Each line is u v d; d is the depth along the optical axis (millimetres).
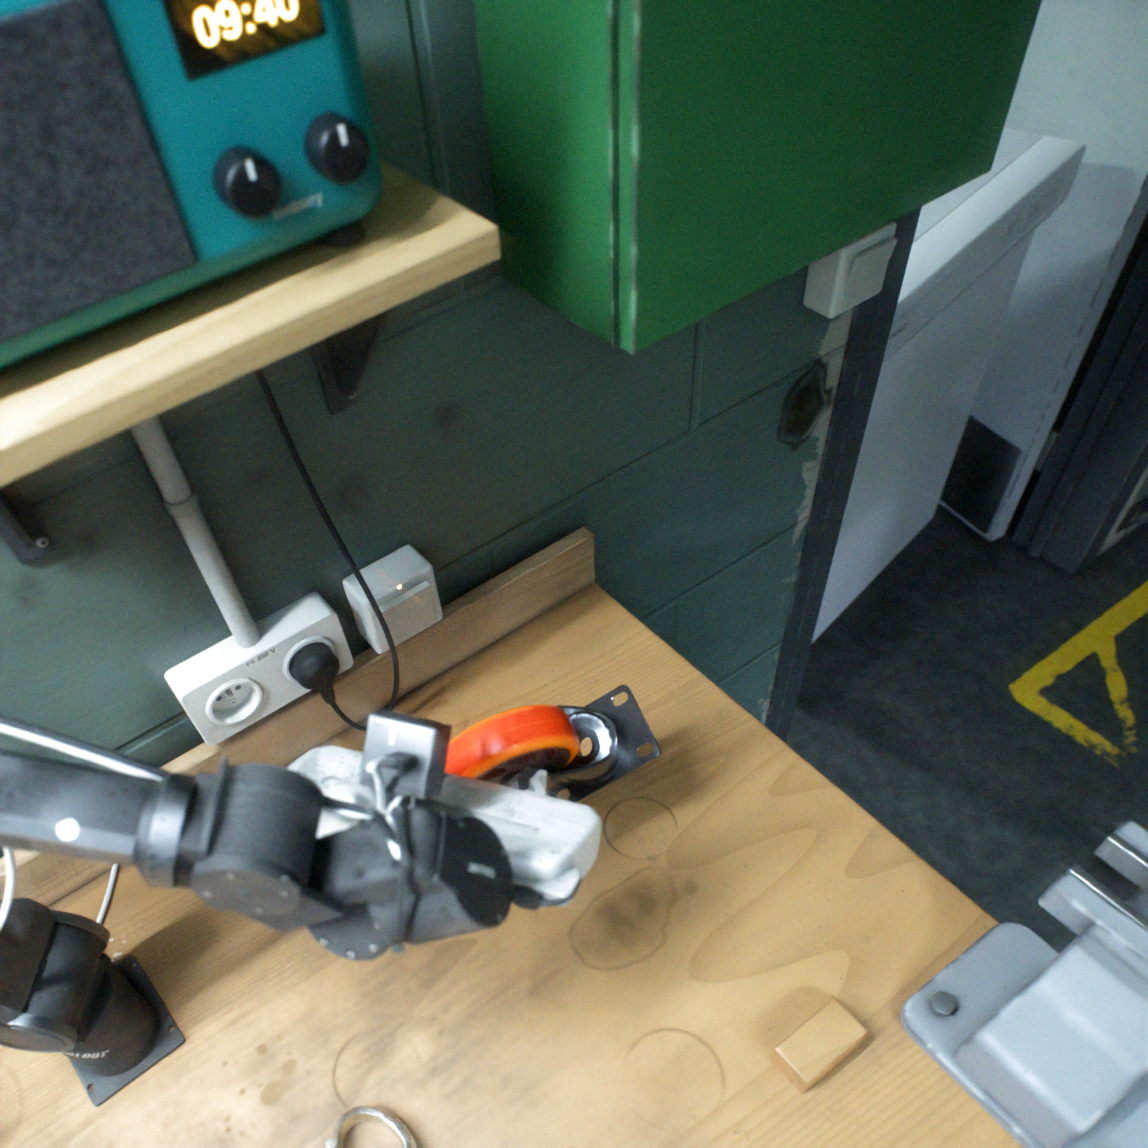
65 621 684
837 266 878
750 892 767
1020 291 1819
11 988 602
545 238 640
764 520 1169
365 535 800
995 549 2165
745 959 734
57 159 388
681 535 1082
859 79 591
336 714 886
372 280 476
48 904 824
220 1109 707
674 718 879
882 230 878
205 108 408
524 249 668
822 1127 656
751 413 1009
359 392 705
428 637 892
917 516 2050
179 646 760
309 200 459
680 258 600
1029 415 1922
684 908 764
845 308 912
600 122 538
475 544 888
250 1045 734
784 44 541
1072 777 1795
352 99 441
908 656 2007
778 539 1220
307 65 420
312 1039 732
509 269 698
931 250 1359
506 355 763
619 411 885
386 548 824
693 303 633
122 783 447
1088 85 1544
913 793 1810
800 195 626
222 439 664
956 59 629
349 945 504
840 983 715
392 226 509
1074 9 1513
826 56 564
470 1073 704
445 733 523
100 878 839
